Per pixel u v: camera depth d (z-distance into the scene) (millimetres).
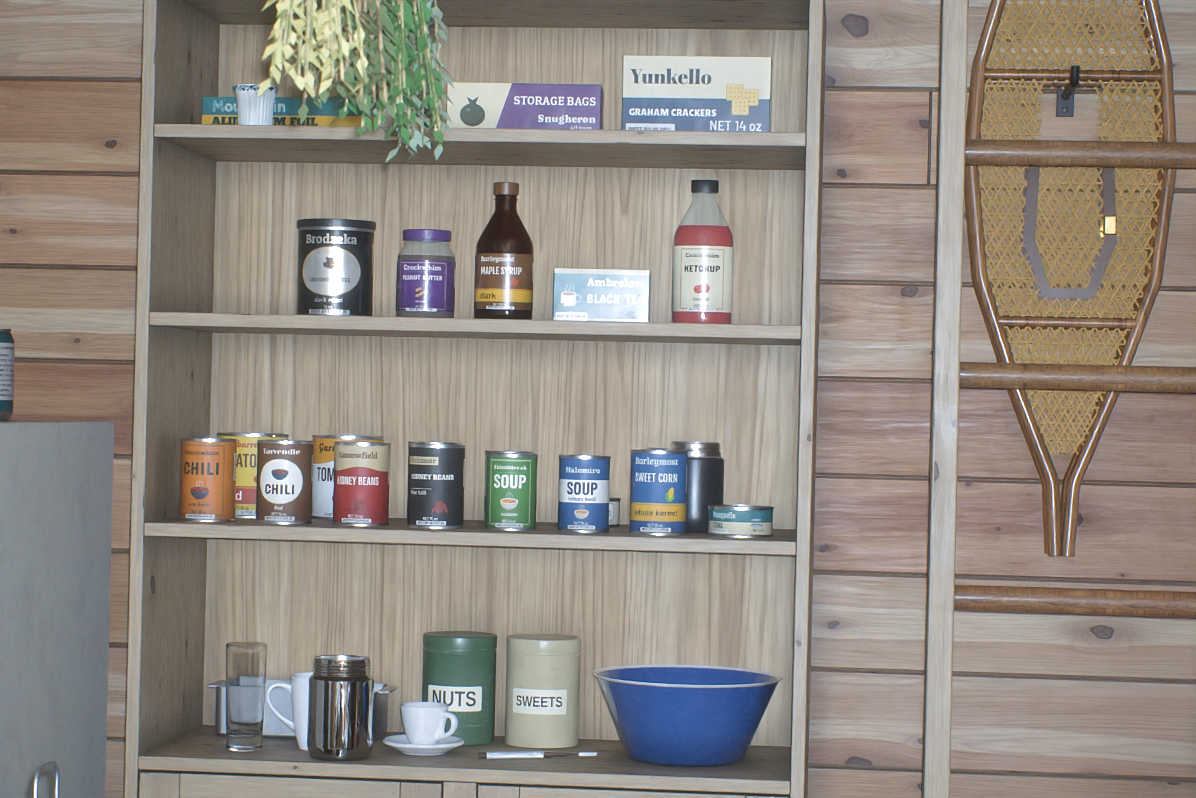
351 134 3381
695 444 3479
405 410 3718
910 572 3660
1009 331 3525
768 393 3667
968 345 3655
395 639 3718
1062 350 3519
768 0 3401
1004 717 3647
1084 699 3637
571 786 3692
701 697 3382
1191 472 3622
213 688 3744
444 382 3713
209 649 3745
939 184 3195
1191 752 3621
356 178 3726
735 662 3670
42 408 3785
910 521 3660
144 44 3409
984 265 3526
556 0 3445
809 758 3673
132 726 3407
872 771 3666
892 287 3666
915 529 3660
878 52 3668
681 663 3677
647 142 3343
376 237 3723
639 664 3683
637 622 3684
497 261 3483
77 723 3571
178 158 3536
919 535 3659
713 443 3490
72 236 3782
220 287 3745
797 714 3321
